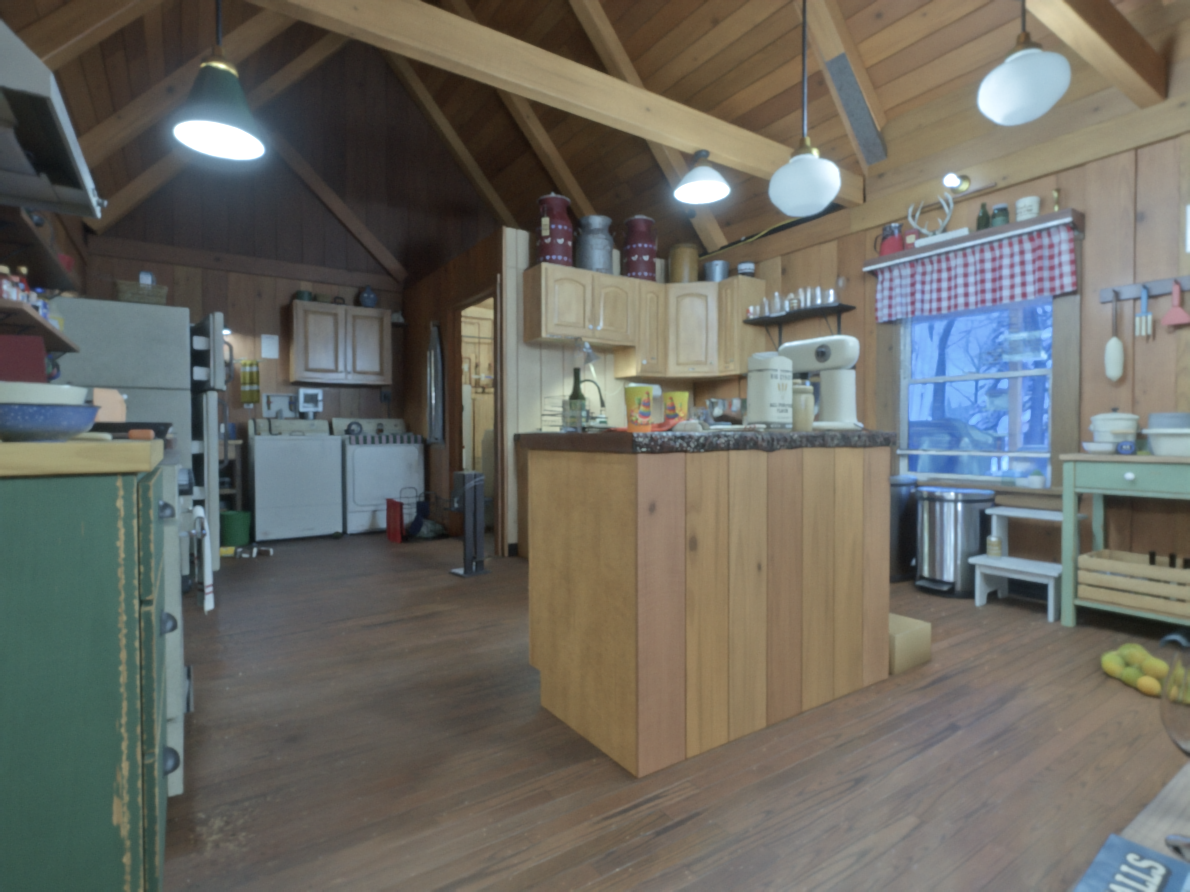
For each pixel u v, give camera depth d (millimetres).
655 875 1275
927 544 3490
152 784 969
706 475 1753
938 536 3436
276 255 5925
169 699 1461
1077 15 2288
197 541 1971
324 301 5934
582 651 1855
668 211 5549
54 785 887
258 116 5822
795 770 1669
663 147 4937
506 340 4563
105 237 5175
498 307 4578
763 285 4899
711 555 1769
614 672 1717
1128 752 1756
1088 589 2827
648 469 1634
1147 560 2873
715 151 3385
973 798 1538
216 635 2810
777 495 1927
